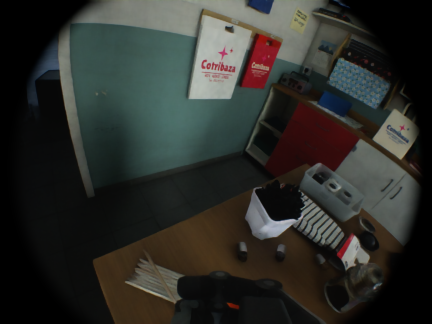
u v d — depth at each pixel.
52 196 1.201
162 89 1.129
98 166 1.191
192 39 1.030
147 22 0.834
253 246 0.312
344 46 1.445
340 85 1.506
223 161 2.080
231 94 1.441
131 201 1.372
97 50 0.784
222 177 1.861
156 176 1.599
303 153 1.635
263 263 0.292
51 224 1.055
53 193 1.221
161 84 1.104
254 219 0.323
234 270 0.272
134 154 1.316
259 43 1.268
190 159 1.738
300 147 1.644
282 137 1.763
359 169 1.298
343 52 1.502
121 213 1.273
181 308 0.111
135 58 0.917
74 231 1.076
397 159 1.079
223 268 0.270
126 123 1.128
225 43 1.114
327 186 0.443
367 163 1.245
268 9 1.112
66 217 1.125
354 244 0.340
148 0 0.766
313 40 1.682
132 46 0.869
